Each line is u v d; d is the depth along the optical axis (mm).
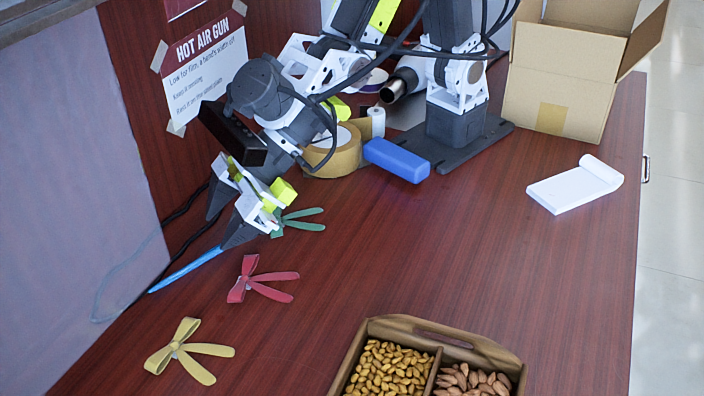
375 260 788
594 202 880
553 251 797
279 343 680
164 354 651
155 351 674
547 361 654
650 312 1833
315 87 680
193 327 696
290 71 735
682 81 3087
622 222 843
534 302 724
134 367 656
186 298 738
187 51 815
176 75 805
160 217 850
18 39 391
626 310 711
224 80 917
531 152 991
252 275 769
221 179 773
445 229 837
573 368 646
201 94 870
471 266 776
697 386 1617
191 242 818
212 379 641
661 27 918
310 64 687
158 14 743
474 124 979
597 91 953
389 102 1083
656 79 3109
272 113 673
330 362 658
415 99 1144
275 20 1019
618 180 902
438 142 999
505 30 1891
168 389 633
